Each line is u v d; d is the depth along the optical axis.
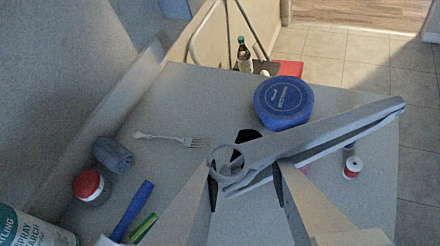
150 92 0.694
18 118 0.413
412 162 1.262
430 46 1.729
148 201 0.498
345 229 0.088
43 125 0.460
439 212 1.077
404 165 1.263
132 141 0.600
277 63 1.278
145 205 0.493
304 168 0.438
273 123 0.509
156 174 0.533
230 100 0.621
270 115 0.506
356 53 1.827
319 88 0.593
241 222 0.441
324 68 1.796
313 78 1.758
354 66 1.754
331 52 1.881
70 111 0.511
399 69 1.659
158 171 0.536
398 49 1.772
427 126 1.365
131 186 0.525
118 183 0.535
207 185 0.151
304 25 2.138
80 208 0.512
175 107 0.642
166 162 0.546
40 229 0.375
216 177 0.153
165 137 0.576
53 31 0.448
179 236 0.096
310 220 0.097
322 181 0.458
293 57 1.924
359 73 1.706
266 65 1.285
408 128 1.386
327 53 1.882
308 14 2.224
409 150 1.306
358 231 0.079
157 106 0.656
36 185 0.460
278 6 2.009
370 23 2.002
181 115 0.621
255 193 0.469
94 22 0.527
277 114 0.505
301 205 0.109
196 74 0.704
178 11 0.696
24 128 0.426
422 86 1.537
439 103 1.436
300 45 1.992
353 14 2.112
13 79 0.396
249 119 0.575
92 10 0.517
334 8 2.212
